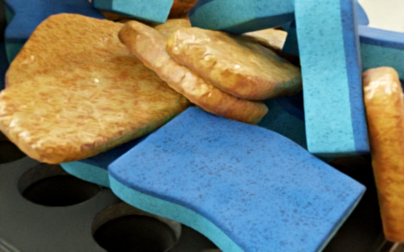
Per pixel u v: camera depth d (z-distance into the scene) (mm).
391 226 258
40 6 403
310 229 208
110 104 270
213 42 266
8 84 292
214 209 213
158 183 223
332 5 245
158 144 241
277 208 215
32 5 402
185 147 240
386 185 249
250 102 265
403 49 299
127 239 307
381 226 293
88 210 274
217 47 262
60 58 317
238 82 243
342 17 243
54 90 270
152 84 291
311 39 249
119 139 260
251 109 265
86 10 410
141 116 268
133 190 227
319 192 222
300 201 218
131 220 295
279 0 278
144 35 281
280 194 220
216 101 249
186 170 229
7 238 252
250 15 276
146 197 227
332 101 242
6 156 352
